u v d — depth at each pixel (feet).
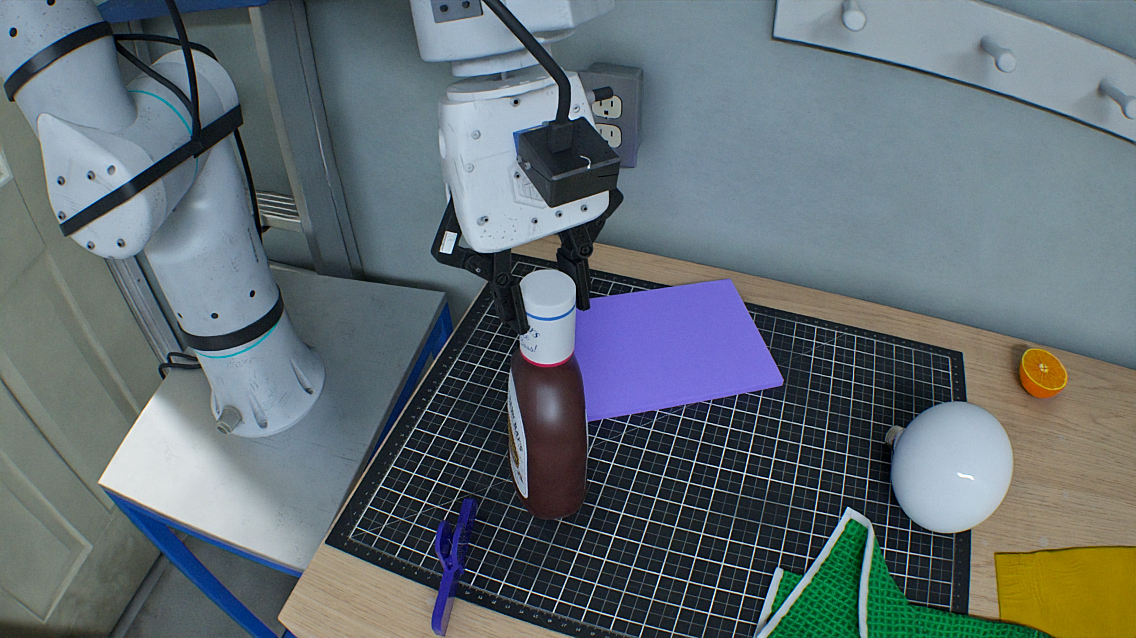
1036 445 2.048
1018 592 1.641
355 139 3.081
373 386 2.584
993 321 2.512
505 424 2.240
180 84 1.657
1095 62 1.599
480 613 1.757
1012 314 2.449
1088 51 1.589
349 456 2.340
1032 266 2.268
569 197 1.174
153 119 1.526
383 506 2.006
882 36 1.905
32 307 3.245
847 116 2.211
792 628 1.639
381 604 1.770
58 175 1.372
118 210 1.457
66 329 3.563
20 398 3.236
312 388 2.535
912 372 2.339
